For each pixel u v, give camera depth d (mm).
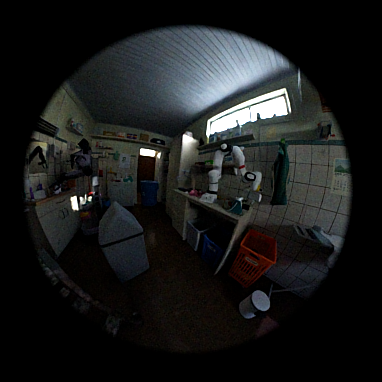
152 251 1006
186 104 1246
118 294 358
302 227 375
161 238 1320
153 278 627
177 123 1969
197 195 1148
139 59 351
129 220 539
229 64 399
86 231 714
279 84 342
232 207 659
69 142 689
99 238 374
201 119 1606
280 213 604
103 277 438
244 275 522
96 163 839
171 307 375
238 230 665
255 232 784
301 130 358
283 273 425
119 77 510
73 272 299
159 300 419
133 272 565
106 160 1863
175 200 1533
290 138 468
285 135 503
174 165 1763
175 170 1724
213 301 434
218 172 884
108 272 512
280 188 557
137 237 594
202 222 1551
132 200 2280
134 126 2021
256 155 817
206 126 1498
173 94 1002
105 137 1566
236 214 634
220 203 934
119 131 1864
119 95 832
